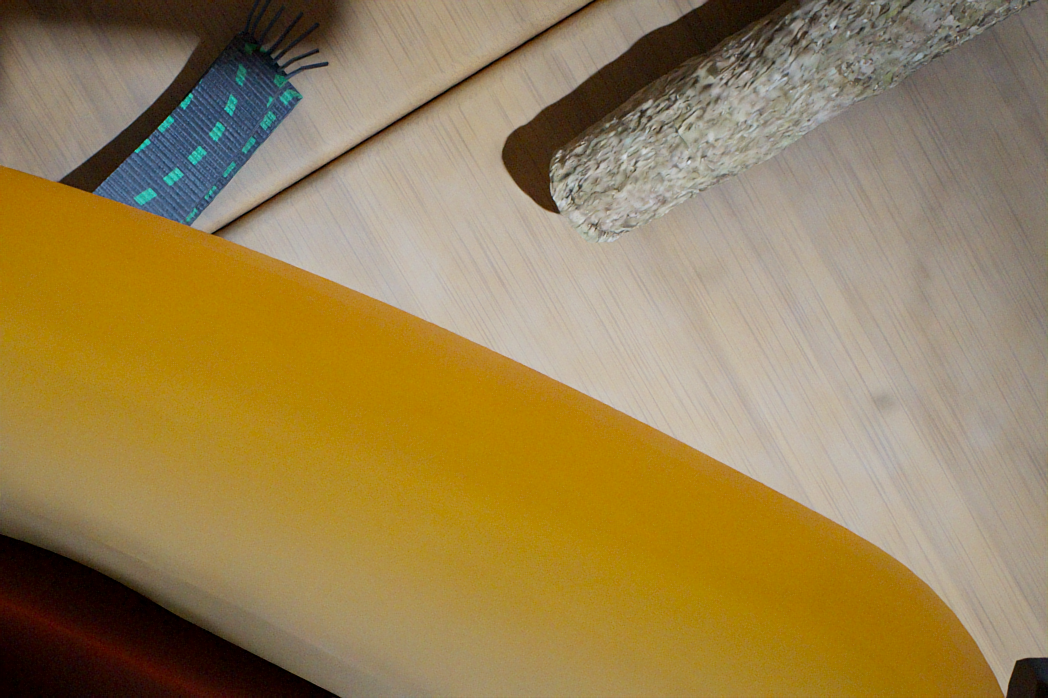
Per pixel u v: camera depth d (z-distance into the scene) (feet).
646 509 0.422
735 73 1.150
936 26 1.087
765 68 1.137
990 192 1.179
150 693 0.471
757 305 1.267
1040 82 1.142
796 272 1.248
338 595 0.421
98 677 0.475
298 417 0.438
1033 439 1.227
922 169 1.190
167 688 0.470
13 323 0.453
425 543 0.420
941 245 1.203
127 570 0.459
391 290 1.373
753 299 1.267
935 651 0.407
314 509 0.427
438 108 1.306
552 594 0.410
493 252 1.329
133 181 1.384
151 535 0.434
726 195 1.247
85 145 1.429
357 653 0.419
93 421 0.442
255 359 0.447
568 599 0.409
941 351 1.229
